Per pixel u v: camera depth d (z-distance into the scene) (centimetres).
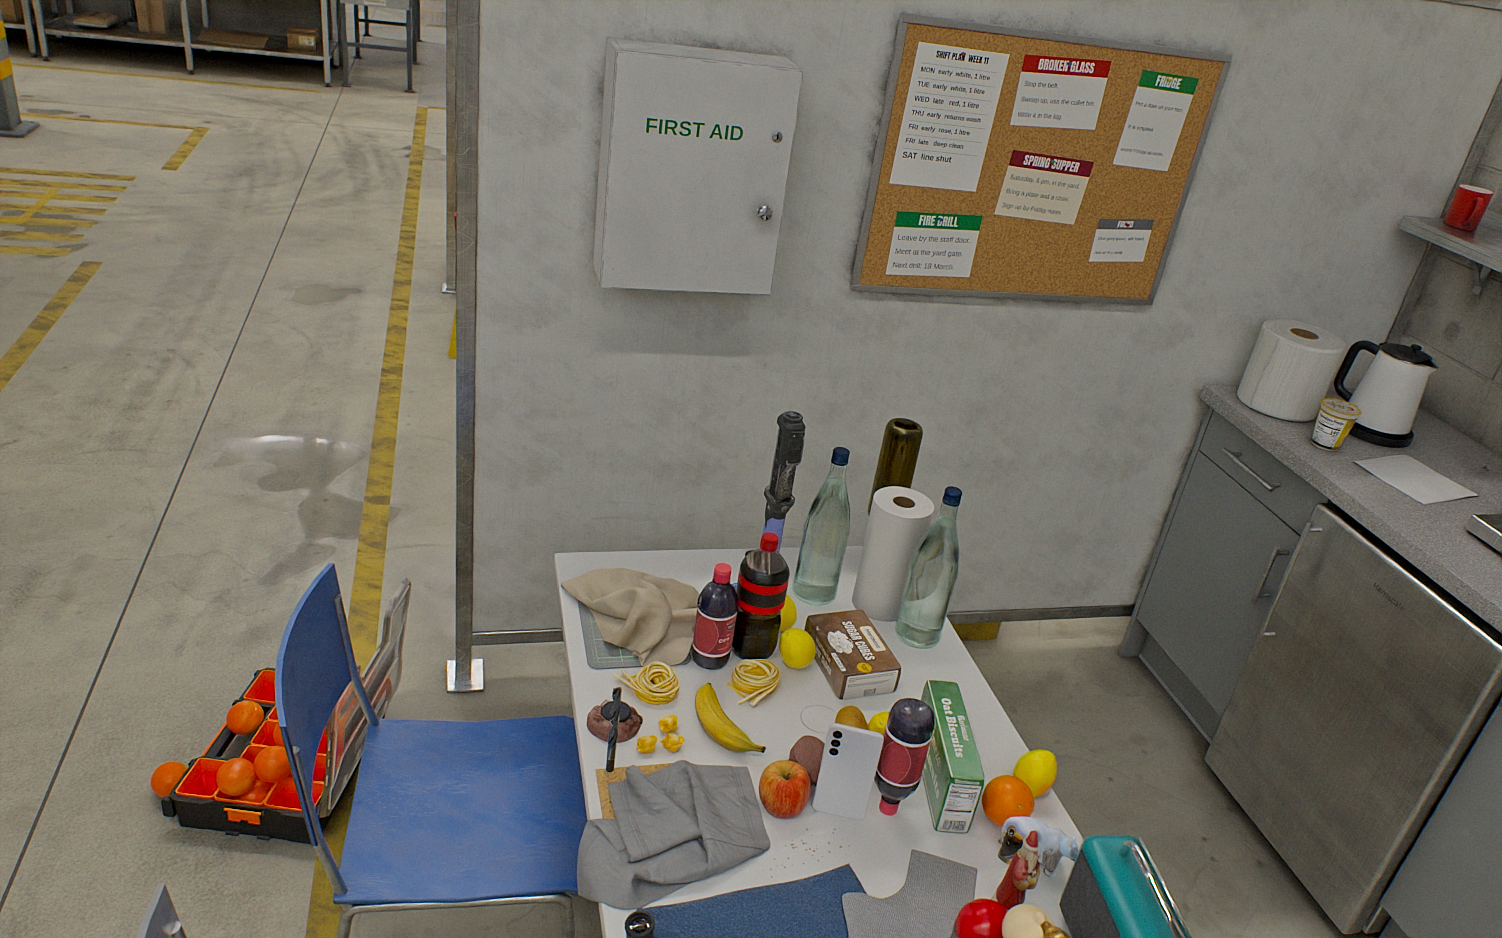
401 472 364.8
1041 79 235.7
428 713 268.7
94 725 250.4
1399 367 261.9
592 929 221.9
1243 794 273.0
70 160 598.9
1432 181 277.2
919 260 250.2
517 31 207.3
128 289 461.9
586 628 188.7
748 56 214.6
